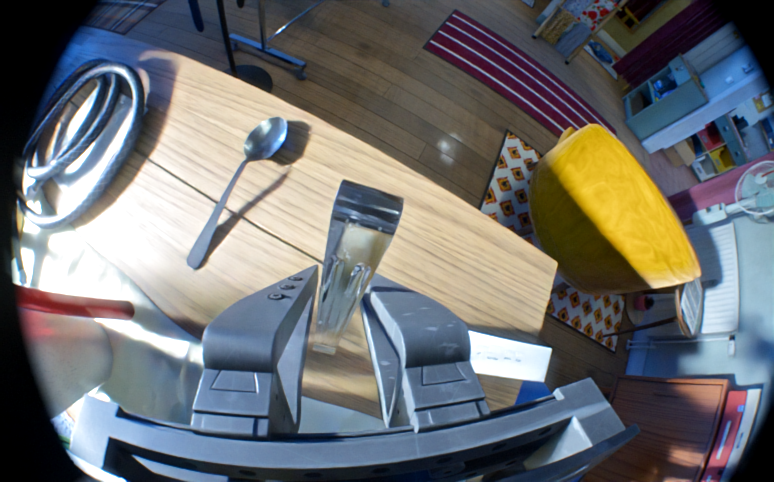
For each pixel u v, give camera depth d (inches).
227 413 2.01
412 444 2.16
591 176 27.27
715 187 43.80
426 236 13.15
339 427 10.14
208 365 2.31
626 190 23.36
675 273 22.84
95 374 5.97
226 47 31.11
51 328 3.94
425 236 13.14
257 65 42.90
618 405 38.54
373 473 2.09
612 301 56.22
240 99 11.78
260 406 2.15
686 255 20.53
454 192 48.87
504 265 14.13
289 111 12.44
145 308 8.67
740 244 36.15
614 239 26.36
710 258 41.28
